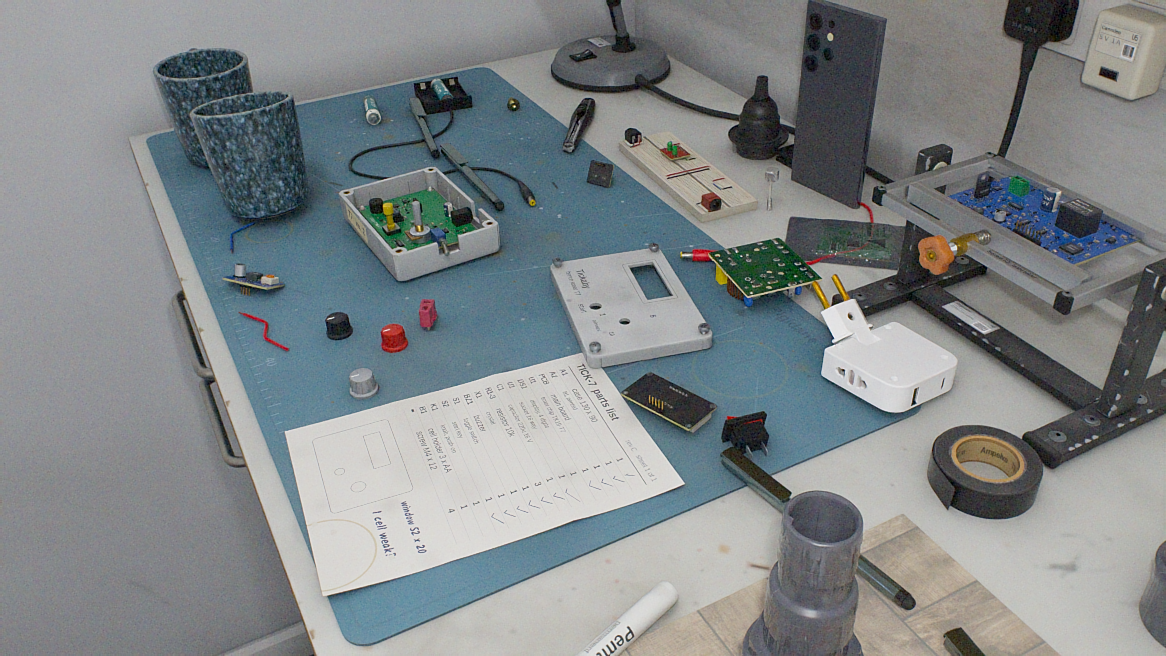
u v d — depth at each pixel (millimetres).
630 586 523
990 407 634
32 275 1071
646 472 589
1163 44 630
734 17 1076
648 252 782
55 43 972
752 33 1056
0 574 1233
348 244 826
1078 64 720
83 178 1047
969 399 641
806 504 405
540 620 507
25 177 1019
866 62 786
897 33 869
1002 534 546
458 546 546
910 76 870
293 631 1509
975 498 550
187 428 1256
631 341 682
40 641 1311
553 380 666
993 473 585
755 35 1052
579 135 980
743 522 559
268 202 835
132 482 1257
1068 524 551
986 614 501
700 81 1109
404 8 1119
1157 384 627
